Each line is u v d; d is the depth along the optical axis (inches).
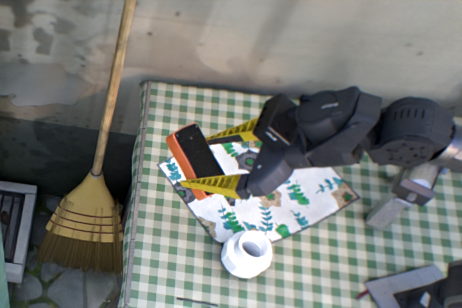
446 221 49.94
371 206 50.33
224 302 46.55
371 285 47.01
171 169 51.24
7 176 80.26
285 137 33.24
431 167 44.88
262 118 33.86
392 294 46.77
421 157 30.38
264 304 46.58
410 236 49.31
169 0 48.46
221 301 46.57
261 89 56.59
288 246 48.65
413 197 44.49
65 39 54.26
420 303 44.76
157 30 51.60
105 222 68.30
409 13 46.85
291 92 56.43
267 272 47.67
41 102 63.56
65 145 70.74
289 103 33.84
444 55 50.25
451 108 55.85
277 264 47.98
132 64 55.97
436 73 52.13
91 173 62.27
